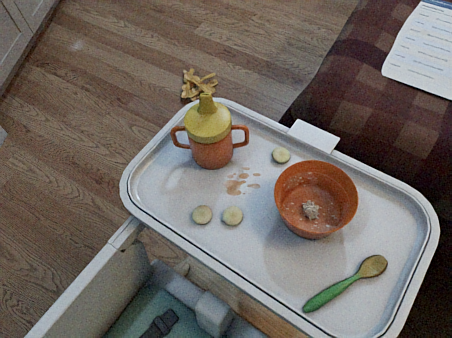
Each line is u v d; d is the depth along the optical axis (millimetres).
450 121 612
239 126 559
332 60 698
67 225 1394
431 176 591
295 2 2037
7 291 1273
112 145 1585
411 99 646
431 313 1155
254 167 605
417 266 490
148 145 623
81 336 588
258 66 1788
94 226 1385
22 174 1532
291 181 555
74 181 1498
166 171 611
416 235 527
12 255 1343
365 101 627
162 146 636
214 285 945
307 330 456
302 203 552
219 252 532
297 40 1870
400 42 723
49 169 1537
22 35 1757
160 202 581
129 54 1891
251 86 1720
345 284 485
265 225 550
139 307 667
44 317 507
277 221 552
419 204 535
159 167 616
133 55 1885
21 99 1765
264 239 538
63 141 1613
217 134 530
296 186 569
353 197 510
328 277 504
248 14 2006
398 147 599
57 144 1606
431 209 531
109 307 624
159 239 1342
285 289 498
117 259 569
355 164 579
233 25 1964
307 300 489
